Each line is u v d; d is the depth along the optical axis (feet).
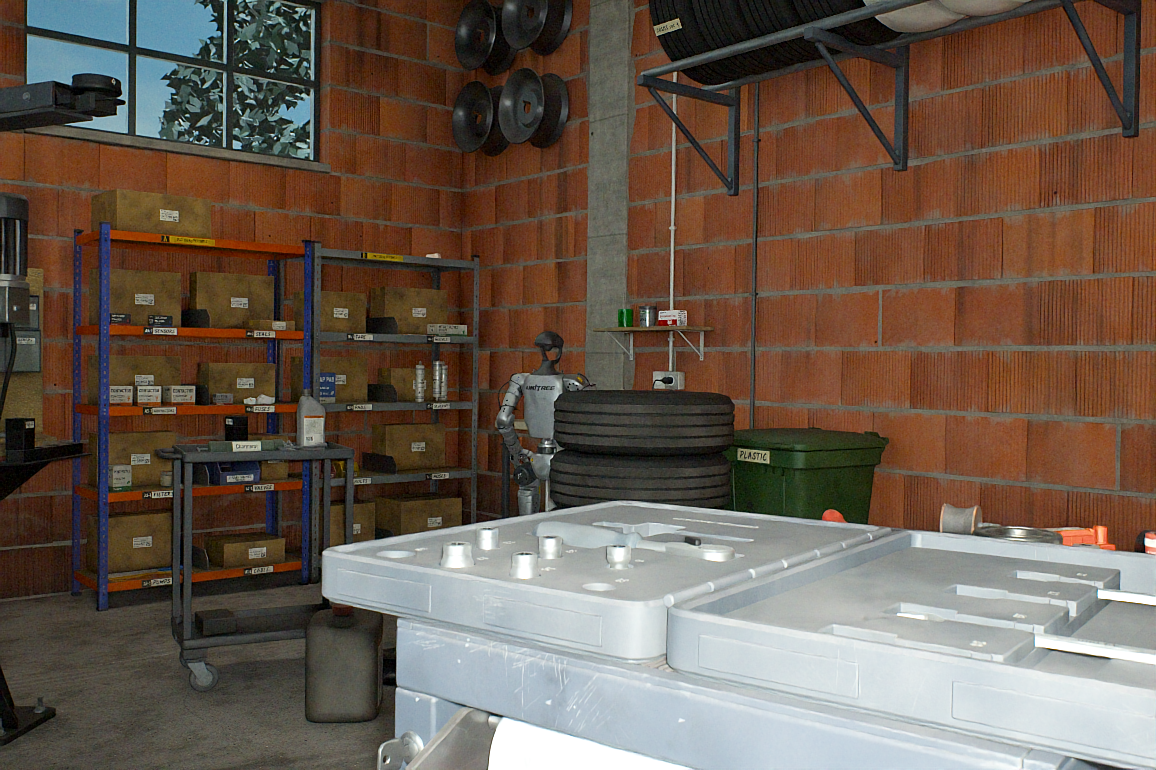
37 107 9.442
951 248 13.875
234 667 13.604
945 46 13.949
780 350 16.013
